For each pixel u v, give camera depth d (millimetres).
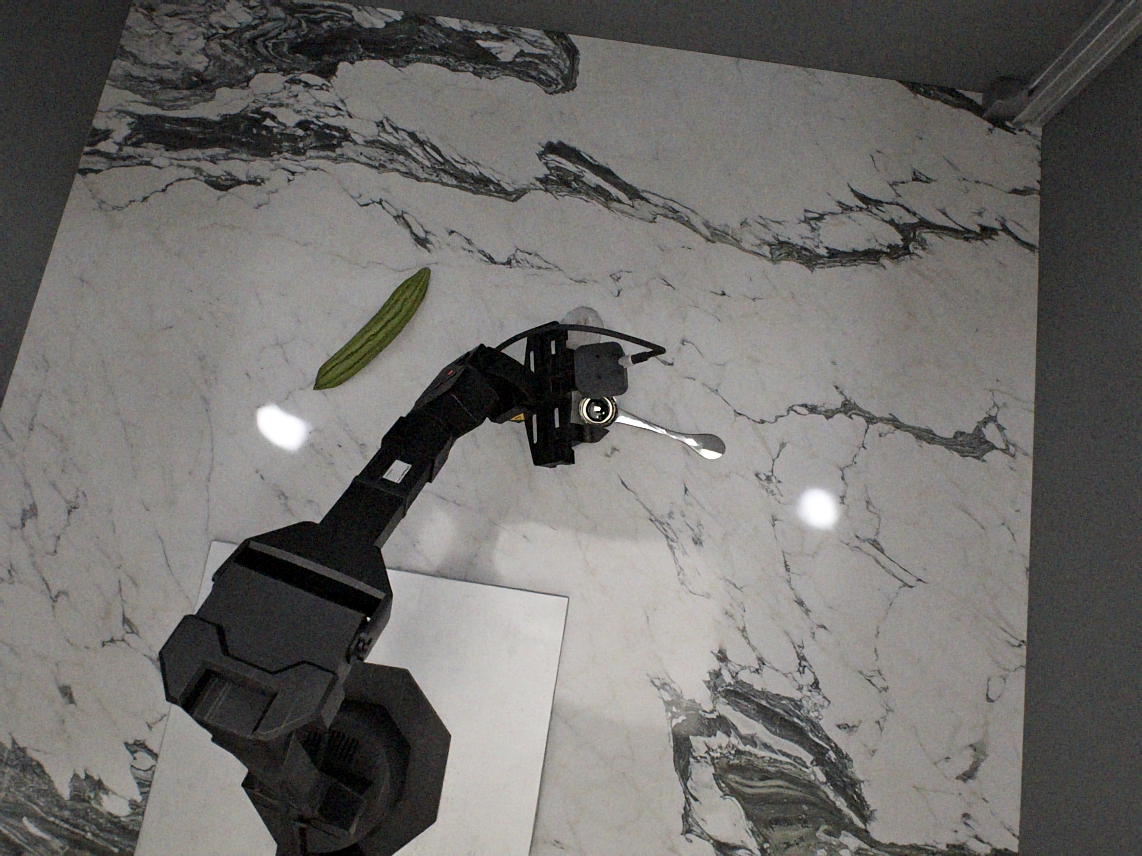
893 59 917
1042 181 920
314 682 401
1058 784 726
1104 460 733
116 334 879
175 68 951
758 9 873
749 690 802
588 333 843
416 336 880
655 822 775
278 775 435
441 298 890
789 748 790
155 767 770
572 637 812
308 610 428
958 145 934
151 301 887
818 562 829
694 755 788
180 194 915
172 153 926
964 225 912
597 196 917
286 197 915
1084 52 808
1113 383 737
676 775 784
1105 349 757
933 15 841
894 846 771
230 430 856
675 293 892
